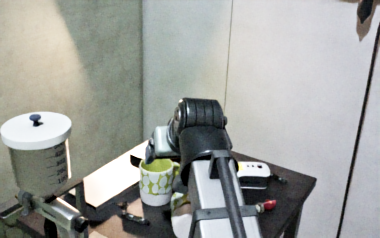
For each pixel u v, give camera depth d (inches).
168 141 28.55
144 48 87.78
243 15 72.90
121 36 81.53
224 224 19.66
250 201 43.55
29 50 64.41
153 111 92.26
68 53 71.32
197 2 77.12
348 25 63.60
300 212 49.00
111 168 47.30
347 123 68.85
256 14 71.49
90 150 82.53
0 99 62.25
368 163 69.01
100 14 75.23
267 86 74.90
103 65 79.42
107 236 37.95
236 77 77.84
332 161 72.59
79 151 79.94
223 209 20.13
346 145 70.19
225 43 76.74
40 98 68.73
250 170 44.88
